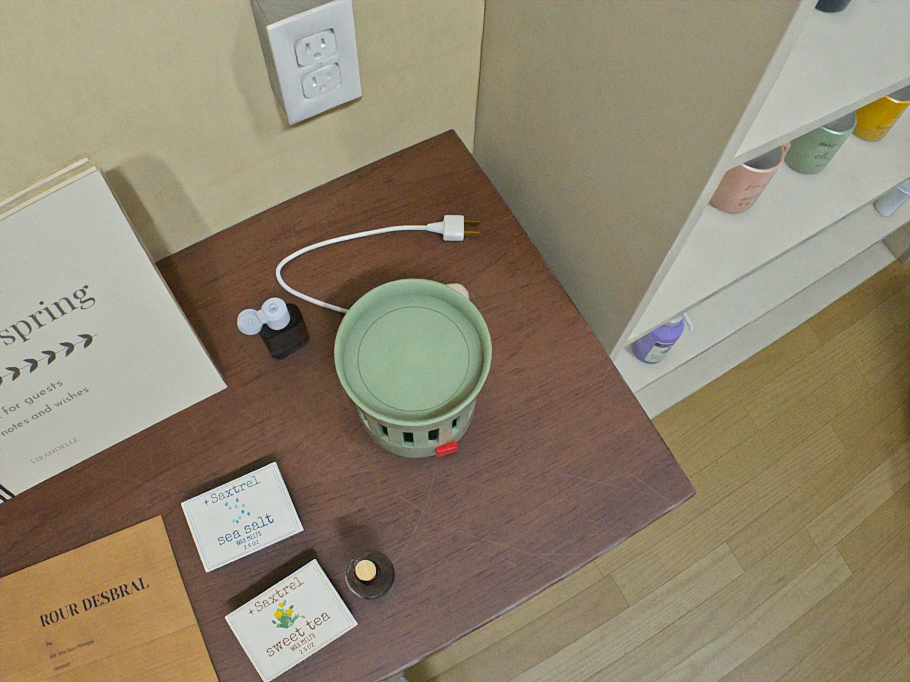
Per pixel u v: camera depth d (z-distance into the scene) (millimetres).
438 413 562
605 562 1490
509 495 647
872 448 1611
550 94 637
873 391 1673
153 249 717
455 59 718
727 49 405
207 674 564
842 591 1467
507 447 665
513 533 633
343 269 734
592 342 712
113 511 622
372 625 594
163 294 503
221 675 568
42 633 566
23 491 622
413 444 622
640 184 572
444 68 722
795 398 1658
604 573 1480
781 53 374
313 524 628
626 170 582
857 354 1714
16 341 457
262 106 634
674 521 1530
